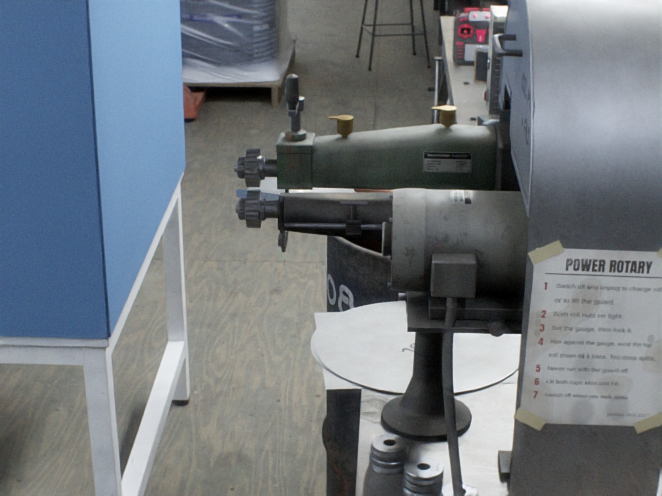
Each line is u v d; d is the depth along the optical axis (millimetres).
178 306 3727
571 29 1659
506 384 2325
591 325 1692
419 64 7861
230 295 4620
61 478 3471
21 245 2512
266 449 3628
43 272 2534
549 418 1751
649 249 1647
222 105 6970
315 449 3629
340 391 2941
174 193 3457
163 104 3202
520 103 1780
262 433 3711
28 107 2397
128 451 3609
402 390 2293
